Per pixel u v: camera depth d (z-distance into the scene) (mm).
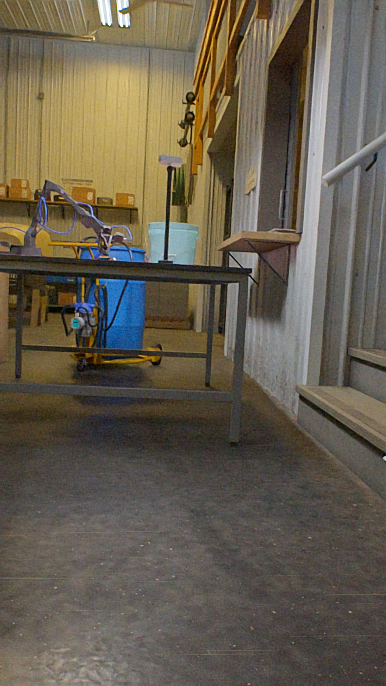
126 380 3649
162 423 2532
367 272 2645
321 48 2723
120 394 2165
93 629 985
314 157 2762
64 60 11445
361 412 2081
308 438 2403
